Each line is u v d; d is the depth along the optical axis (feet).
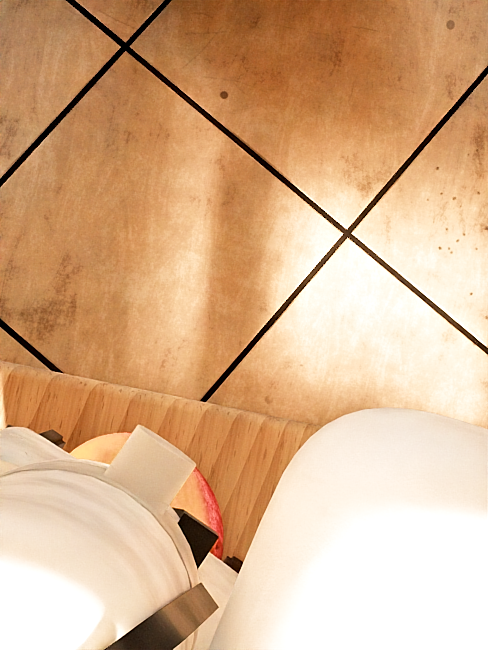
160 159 5.535
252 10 5.651
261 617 1.041
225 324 5.450
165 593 1.154
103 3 5.616
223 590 1.561
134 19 5.614
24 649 1.000
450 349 5.490
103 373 5.393
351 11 5.676
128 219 5.491
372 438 1.048
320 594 1.012
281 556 1.046
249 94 5.597
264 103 5.596
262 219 5.523
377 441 1.043
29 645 1.000
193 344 5.431
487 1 5.718
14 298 5.416
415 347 5.483
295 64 5.628
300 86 5.615
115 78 5.573
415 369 5.470
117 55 5.596
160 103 5.569
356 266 5.518
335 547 1.016
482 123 5.638
